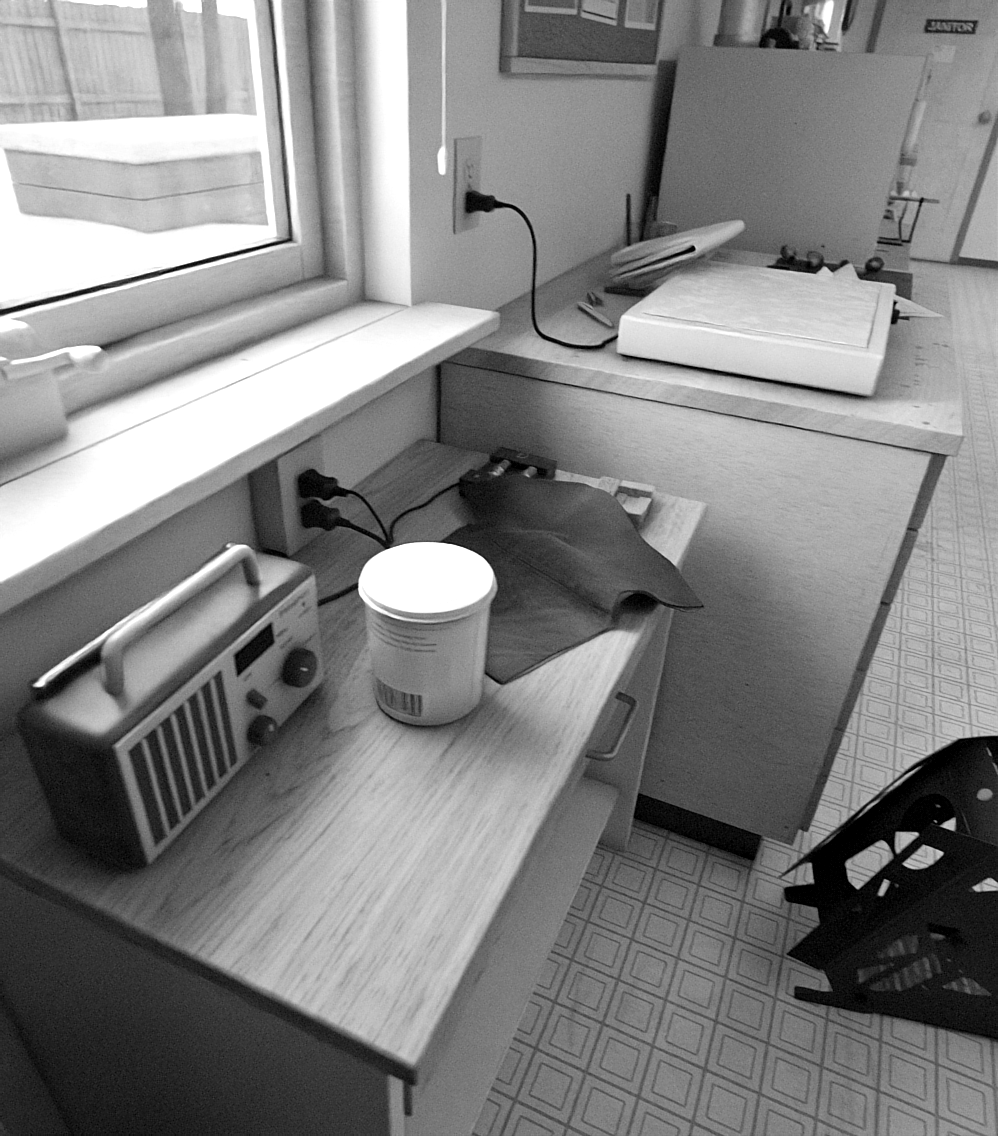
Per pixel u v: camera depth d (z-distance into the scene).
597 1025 1.225
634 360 1.175
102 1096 0.772
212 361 0.895
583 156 1.591
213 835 0.609
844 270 1.706
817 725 1.272
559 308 1.403
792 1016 1.250
